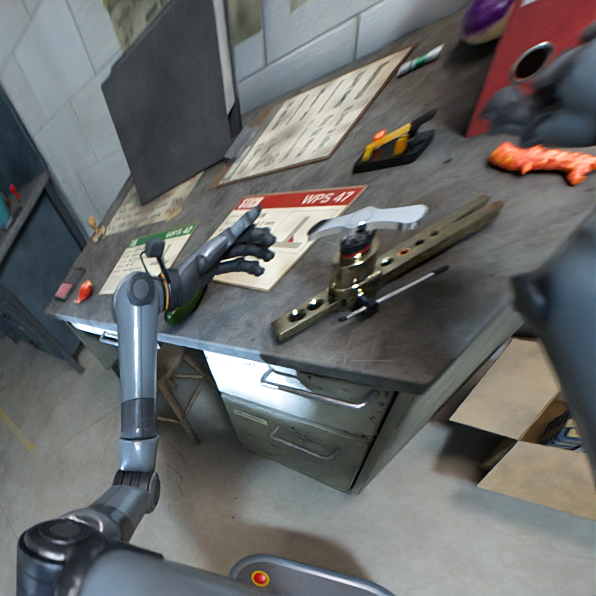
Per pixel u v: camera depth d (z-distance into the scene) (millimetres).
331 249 477
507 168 357
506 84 352
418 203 415
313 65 625
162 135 754
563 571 639
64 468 1935
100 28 809
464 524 751
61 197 1549
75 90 1006
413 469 847
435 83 456
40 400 2467
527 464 616
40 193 1451
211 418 1337
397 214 319
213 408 1348
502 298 327
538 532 676
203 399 1400
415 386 357
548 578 648
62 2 815
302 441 723
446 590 735
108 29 800
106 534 313
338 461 691
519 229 337
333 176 519
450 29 469
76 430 1989
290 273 511
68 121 1127
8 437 2629
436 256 380
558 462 589
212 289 619
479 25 401
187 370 1525
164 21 592
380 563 827
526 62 365
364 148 498
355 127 523
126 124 769
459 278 357
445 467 807
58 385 2352
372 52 553
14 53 1033
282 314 495
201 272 440
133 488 450
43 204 1521
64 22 853
